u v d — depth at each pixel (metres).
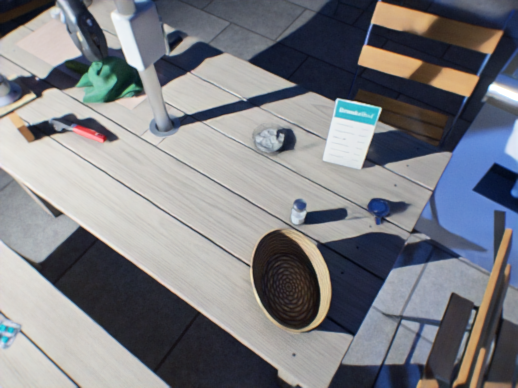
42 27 1.449
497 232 0.922
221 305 0.894
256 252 0.884
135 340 1.583
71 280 1.723
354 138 1.016
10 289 1.241
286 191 1.051
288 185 1.061
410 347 1.541
